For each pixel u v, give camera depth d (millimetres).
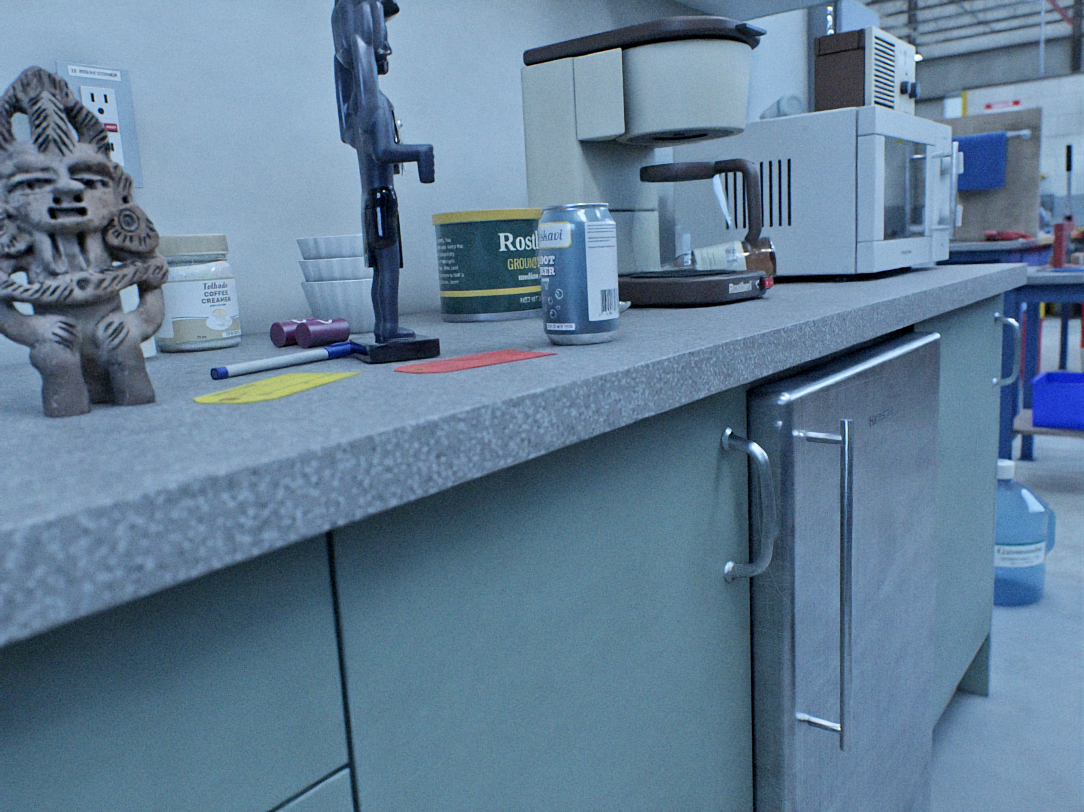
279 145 1075
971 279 1368
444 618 532
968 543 1650
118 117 874
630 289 1115
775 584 869
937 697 1532
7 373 777
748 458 864
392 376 618
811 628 911
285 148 1082
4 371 795
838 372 945
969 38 19191
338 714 471
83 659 362
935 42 19538
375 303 730
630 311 1079
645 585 718
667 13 1765
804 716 911
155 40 946
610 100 1086
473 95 1339
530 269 1053
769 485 796
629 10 1657
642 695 725
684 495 761
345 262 952
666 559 743
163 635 389
